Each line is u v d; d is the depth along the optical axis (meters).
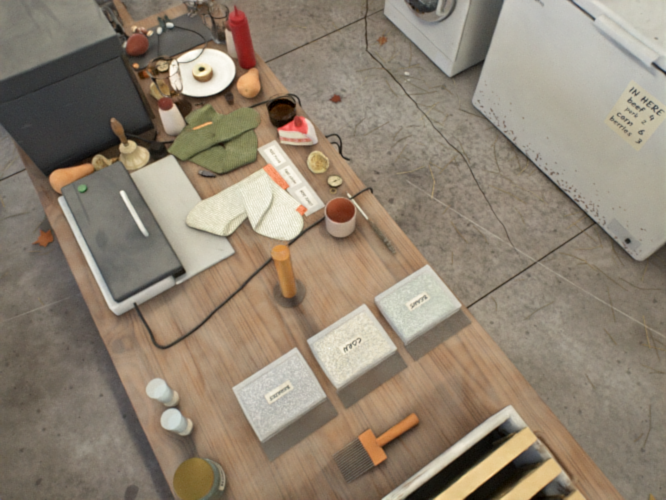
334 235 1.320
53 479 1.820
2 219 2.330
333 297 1.252
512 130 2.447
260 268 1.283
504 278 2.193
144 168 1.424
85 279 1.276
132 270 1.203
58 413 1.927
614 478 1.822
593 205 2.239
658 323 2.097
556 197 2.390
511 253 2.250
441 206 2.367
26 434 1.892
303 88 2.719
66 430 1.898
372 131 2.581
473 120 2.614
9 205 2.365
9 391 1.965
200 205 1.360
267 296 1.254
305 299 1.250
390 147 2.532
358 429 1.107
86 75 1.258
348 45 2.873
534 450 0.937
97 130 1.399
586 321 2.101
